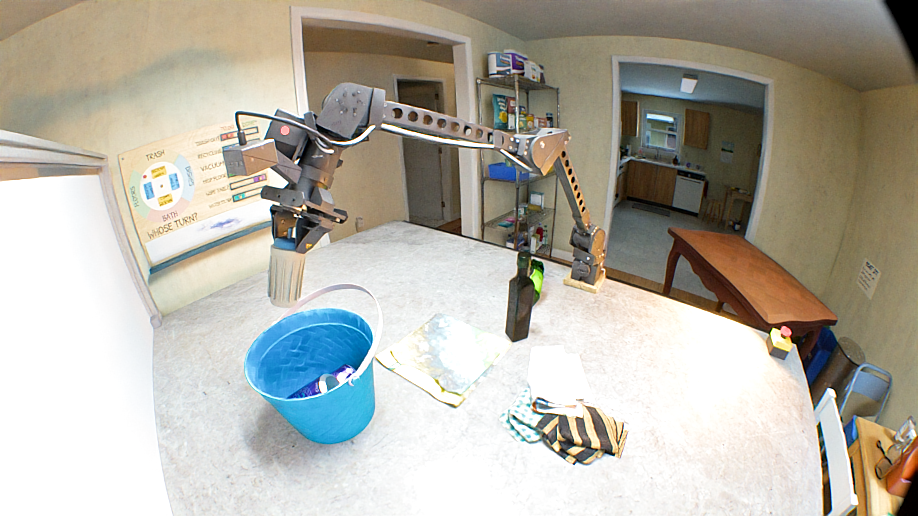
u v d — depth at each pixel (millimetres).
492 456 433
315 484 389
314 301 920
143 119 712
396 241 1340
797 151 970
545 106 2552
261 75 1022
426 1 1461
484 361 632
